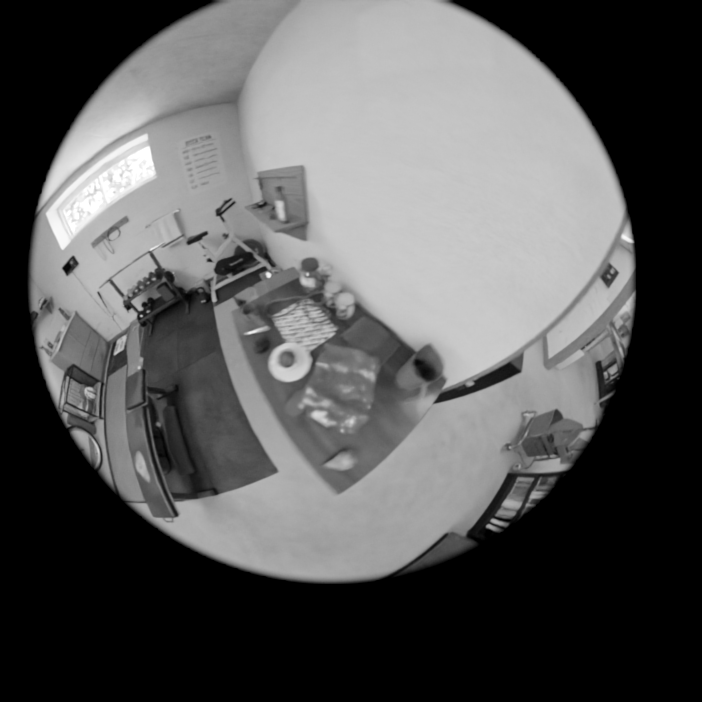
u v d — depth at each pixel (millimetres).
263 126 721
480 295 291
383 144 315
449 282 359
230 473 431
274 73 358
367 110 276
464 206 247
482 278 274
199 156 1037
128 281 996
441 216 304
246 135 1033
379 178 388
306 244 999
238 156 1333
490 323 281
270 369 530
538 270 148
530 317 179
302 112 436
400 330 617
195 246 1570
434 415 771
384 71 161
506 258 208
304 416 404
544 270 135
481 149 153
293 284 895
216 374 1027
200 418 701
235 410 828
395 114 236
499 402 652
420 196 323
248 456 573
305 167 625
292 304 783
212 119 853
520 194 134
